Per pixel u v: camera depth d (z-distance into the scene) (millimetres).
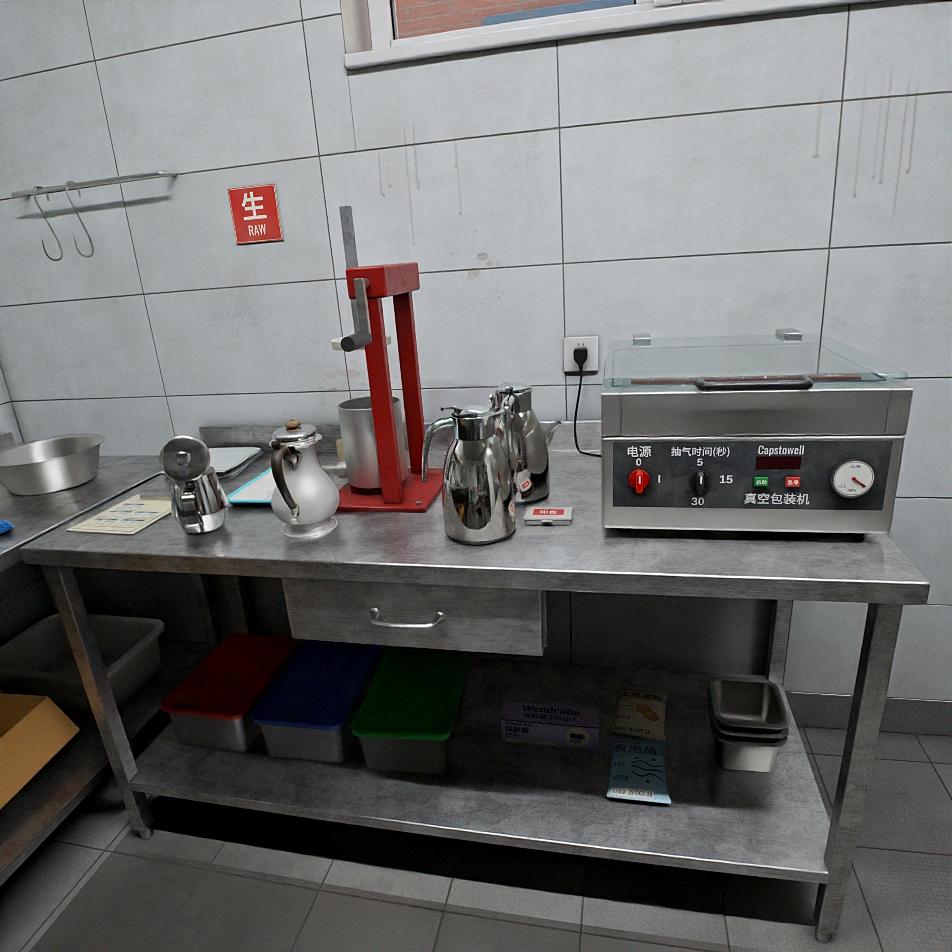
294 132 1586
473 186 1542
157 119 1648
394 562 1142
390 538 1241
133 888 1491
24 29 1639
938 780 1618
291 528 1286
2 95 1715
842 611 1702
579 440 1672
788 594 999
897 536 1605
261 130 1602
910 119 1308
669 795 1408
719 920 1328
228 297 1775
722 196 1435
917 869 1393
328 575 1175
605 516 1156
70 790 1534
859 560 1027
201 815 1691
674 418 1071
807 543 1097
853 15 1269
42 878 1527
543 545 1165
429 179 1557
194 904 1445
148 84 1622
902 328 1445
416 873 1490
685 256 1495
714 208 1447
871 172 1356
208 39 1553
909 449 1529
